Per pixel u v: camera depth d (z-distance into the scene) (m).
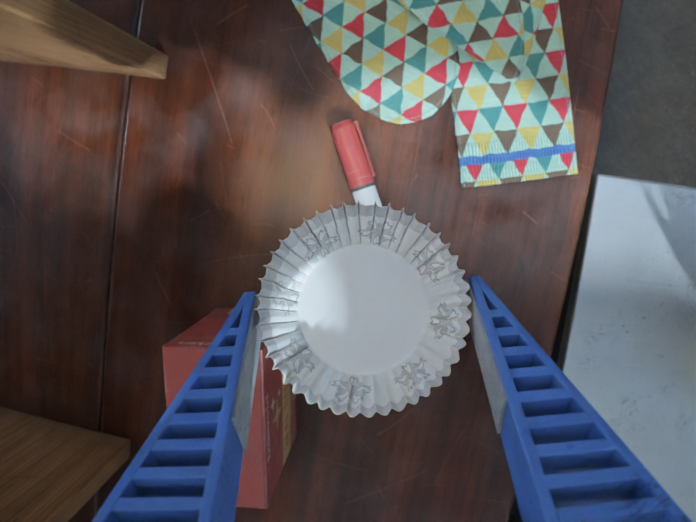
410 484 0.414
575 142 0.366
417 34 0.361
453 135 0.372
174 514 0.123
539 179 0.372
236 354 0.163
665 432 0.422
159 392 0.420
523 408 0.142
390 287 0.200
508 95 0.363
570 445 0.128
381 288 0.200
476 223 0.380
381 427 0.409
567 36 0.356
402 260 0.201
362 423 0.409
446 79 0.364
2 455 0.367
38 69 0.389
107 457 0.395
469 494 0.411
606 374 0.419
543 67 0.358
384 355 0.197
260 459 0.312
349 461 0.415
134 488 0.130
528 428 0.133
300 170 0.385
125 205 0.399
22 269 0.414
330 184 0.384
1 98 0.395
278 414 0.347
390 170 0.379
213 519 0.121
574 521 0.112
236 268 0.399
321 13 0.364
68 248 0.408
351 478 0.417
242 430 0.151
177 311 0.408
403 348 0.197
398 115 0.371
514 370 0.149
